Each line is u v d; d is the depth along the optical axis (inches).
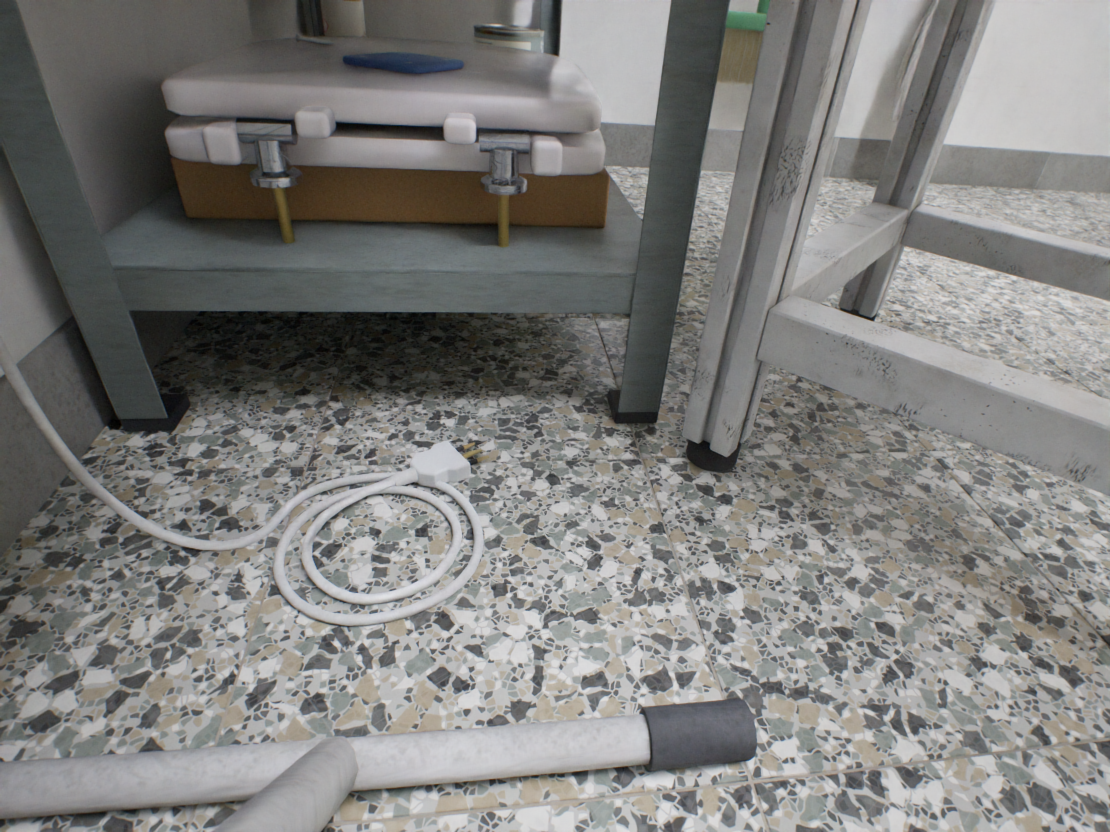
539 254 18.44
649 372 19.69
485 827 10.60
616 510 17.36
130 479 16.88
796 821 11.04
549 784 11.27
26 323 15.73
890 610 15.13
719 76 45.13
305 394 20.83
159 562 14.67
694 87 15.02
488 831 10.56
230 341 23.31
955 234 24.03
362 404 20.59
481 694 12.61
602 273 17.67
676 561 16.05
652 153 15.81
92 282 15.84
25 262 15.72
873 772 11.86
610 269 17.88
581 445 19.65
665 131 15.54
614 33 44.92
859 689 13.30
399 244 18.31
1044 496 19.24
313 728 11.77
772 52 12.92
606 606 14.65
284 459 18.05
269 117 16.62
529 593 14.80
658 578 15.46
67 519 15.53
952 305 31.52
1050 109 52.13
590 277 17.69
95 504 16.02
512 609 14.38
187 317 24.08
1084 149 54.59
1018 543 17.42
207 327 24.05
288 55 21.21
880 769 11.93
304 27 41.82
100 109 18.98
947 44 21.85
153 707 11.83
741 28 42.96
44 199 14.57
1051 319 31.04
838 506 18.16
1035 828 11.19
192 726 11.60
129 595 13.85
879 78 49.00
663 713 11.44
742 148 14.16
